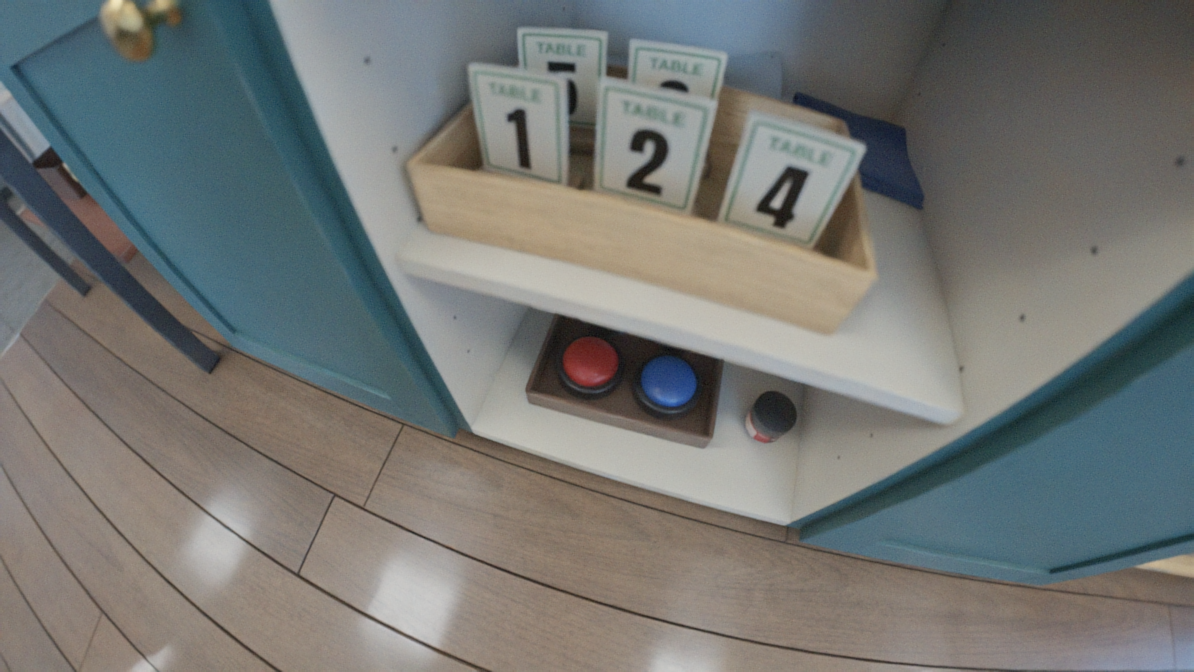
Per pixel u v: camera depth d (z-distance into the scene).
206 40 0.132
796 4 0.367
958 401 0.240
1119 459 0.172
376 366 0.415
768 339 0.262
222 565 0.508
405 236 0.302
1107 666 0.383
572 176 0.309
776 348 0.259
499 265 0.289
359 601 0.507
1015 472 0.216
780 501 0.501
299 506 0.570
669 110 0.229
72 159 0.260
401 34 0.217
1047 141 0.177
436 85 0.272
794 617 0.508
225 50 0.136
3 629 0.353
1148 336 0.115
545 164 0.289
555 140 0.268
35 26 0.123
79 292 0.774
